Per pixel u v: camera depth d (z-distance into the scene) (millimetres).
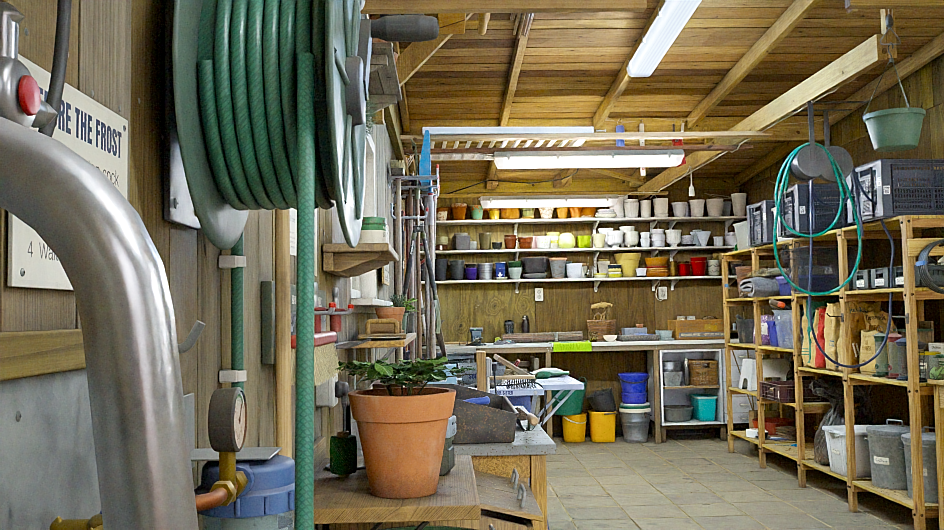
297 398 813
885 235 5491
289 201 976
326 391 2058
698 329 8514
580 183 9063
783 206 6107
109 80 802
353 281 3769
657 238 8754
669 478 6641
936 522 5110
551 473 6948
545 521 2623
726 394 7814
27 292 637
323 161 935
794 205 6284
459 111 6669
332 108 850
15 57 300
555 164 6023
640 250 8938
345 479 1794
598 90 6239
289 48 888
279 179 941
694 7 4339
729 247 8776
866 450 5516
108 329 156
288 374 1368
